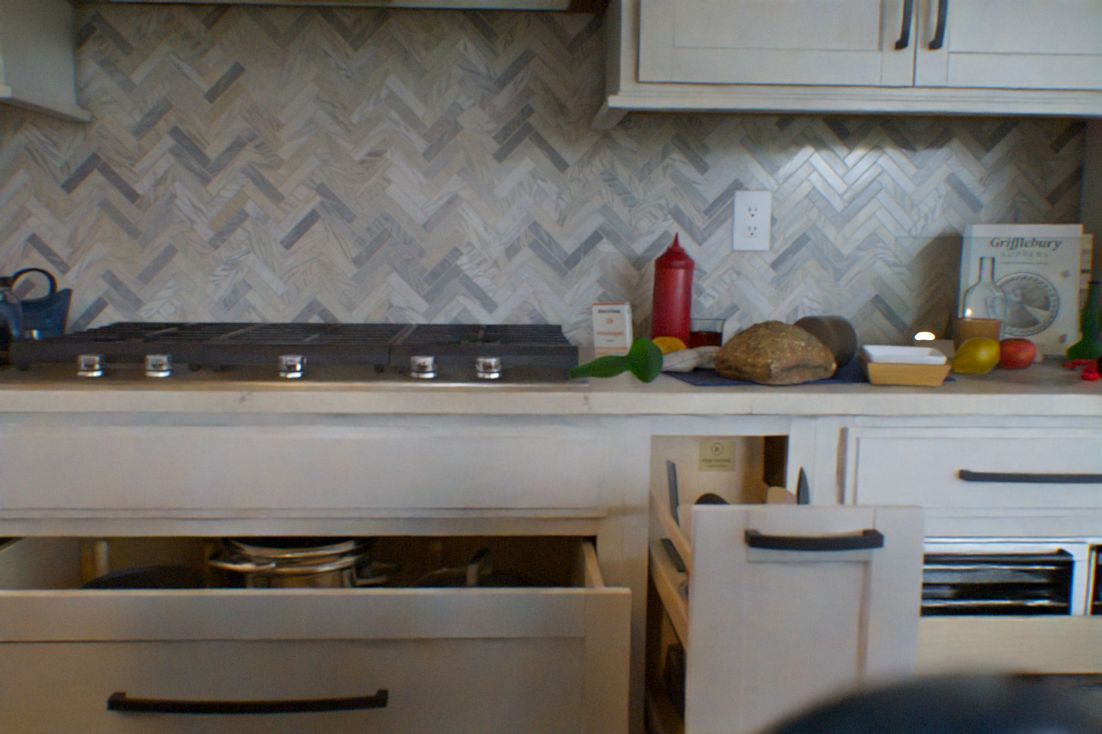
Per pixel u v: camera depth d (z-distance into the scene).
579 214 2.008
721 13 1.670
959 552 1.538
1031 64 1.693
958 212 2.039
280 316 2.009
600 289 2.028
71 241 1.974
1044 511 1.477
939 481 1.458
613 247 2.019
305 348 1.525
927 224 2.039
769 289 2.042
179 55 1.940
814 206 2.025
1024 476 1.430
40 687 1.178
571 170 1.996
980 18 1.688
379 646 1.189
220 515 1.427
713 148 2.003
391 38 1.951
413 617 1.177
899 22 1.675
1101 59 1.696
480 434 1.428
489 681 1.200
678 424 1.454
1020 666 1.530
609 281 2.027
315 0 1.893
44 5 1.806
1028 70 1.694
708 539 1.029
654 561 1.463
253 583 1.439
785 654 1.058
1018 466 1.460
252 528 1.447
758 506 1.039
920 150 2.020
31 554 1.517
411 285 2.012
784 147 2.009
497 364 1.476
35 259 1.976
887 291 2.053
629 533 1.471
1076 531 1.499
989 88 1.706
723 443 1.564
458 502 1.433
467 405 1.396
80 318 1.993
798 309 2.050
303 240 1.993
